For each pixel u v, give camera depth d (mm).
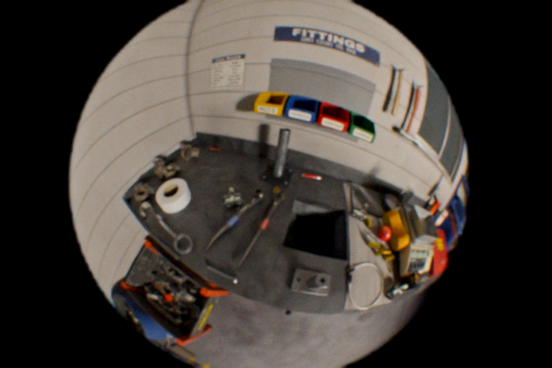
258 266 335
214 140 818
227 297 791
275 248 384
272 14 216
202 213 450
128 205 363
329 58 339
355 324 491
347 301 235
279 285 294
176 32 202
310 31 261
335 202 557
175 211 429
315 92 471
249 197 537
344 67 342
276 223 456
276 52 387
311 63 383
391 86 286
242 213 445
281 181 620
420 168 421
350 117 380
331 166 671
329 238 719
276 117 612
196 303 494
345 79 373
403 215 391
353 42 226
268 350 385
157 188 504
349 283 283
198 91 613
